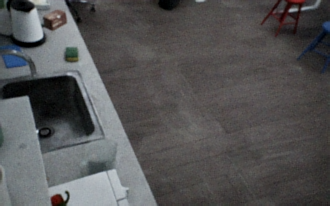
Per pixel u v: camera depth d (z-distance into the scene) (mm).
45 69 1793
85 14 3974
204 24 4243
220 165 2634
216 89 3324
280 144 2904
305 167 2761
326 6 5090
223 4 4724
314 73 3777
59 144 1448
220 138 2845
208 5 4638
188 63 3578
